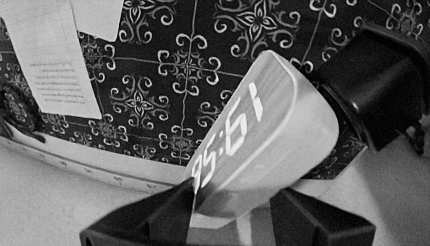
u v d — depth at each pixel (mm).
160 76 126
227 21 100
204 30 105
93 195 222
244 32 104
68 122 162
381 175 353
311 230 52
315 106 63
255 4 93
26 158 227
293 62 114
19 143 199
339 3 85
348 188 310
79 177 237
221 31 105
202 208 108
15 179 191
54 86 132
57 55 113
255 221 241
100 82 130
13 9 83
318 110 64
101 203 217
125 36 107
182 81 128
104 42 109
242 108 105
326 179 205
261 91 89
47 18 93
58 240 156
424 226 223
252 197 96
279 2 90
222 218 119
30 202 177
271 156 72
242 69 120
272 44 107
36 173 215
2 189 169
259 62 106
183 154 180
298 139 64
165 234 69
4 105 150
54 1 86
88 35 105
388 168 379
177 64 120
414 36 85
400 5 74
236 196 94
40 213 172
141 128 160
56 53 112
